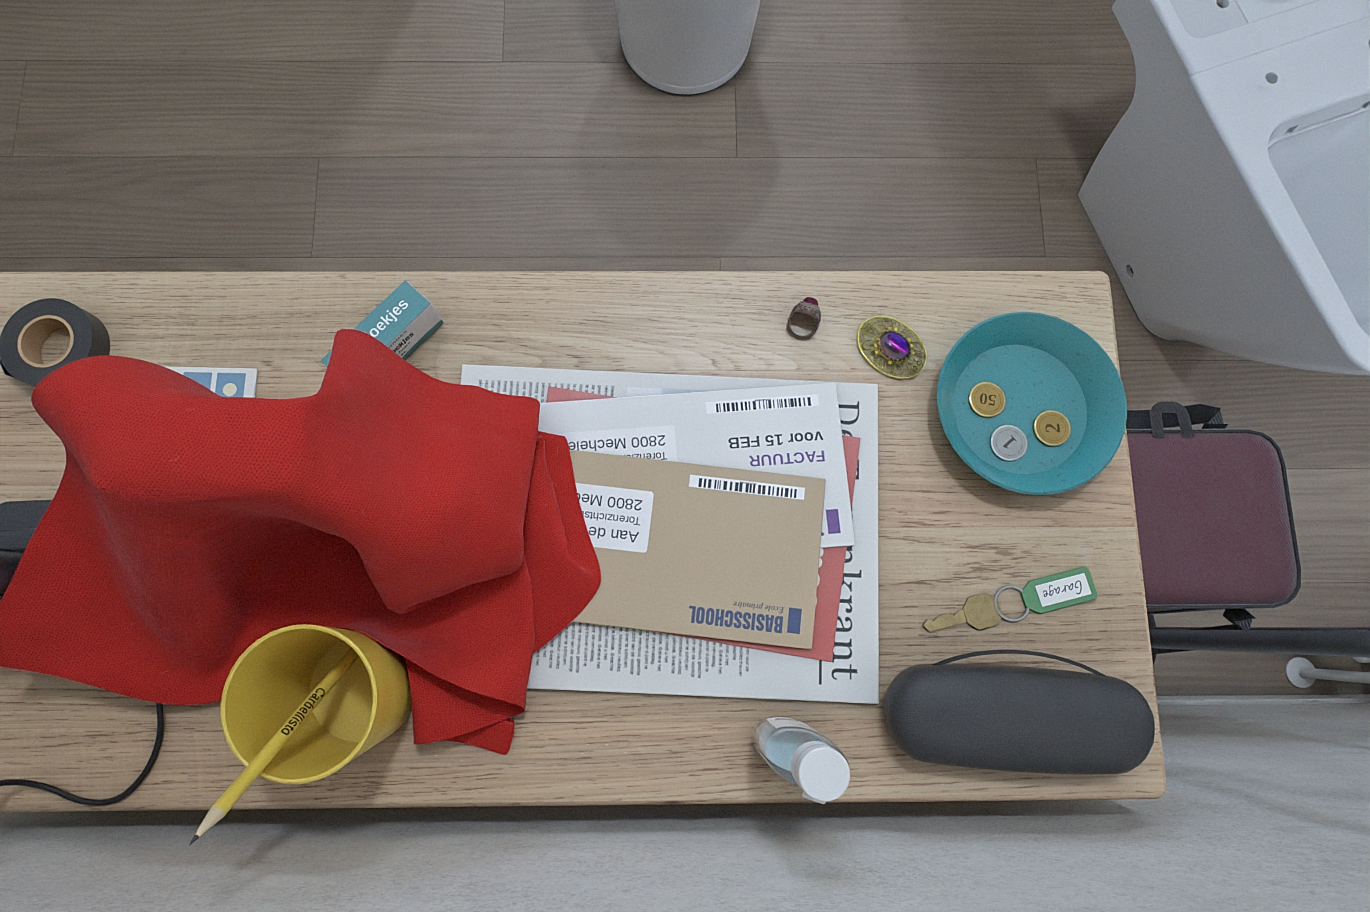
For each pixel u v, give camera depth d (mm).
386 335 542
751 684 536
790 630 536
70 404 408
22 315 558
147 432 398
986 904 394
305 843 513
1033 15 1594
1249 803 605
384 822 565
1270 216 1090
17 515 533
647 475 553
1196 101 1133
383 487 442
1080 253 1506
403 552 450
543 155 1523
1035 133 1549
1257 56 1132
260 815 589
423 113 1534
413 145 1522
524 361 578
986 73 1570
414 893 416
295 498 405
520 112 1538
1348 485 1436
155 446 396
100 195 1493
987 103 1558
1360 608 1398
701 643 540
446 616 532
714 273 593
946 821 557
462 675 500
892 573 556
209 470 395
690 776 530
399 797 525
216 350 576
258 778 525
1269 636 569
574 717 536
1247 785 670
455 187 1508
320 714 529
